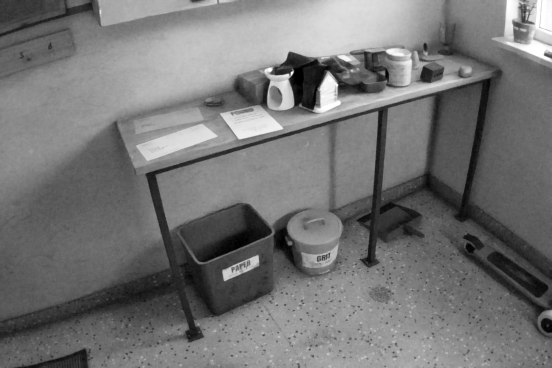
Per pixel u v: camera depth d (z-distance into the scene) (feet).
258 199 6.188
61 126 4.445
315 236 5.881
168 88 4.850
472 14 5.755
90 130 4.630
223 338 5.275
